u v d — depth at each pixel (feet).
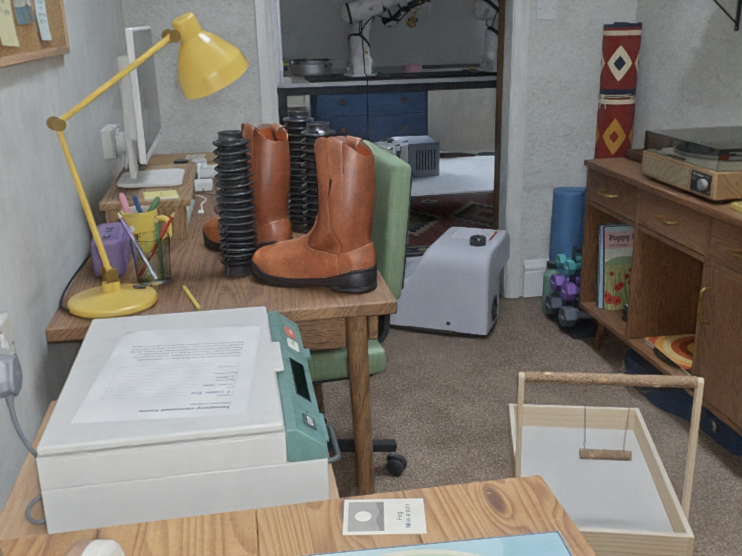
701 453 7.713
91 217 4.620
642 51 10.982
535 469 7.456
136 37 5.965
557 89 11.203
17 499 3.599
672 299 8.922
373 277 4.977
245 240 5.269
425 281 10.485
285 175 5.482
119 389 3.463
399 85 14.676
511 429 7.734
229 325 4.164
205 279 5.296
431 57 18.718
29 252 4.671
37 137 5.077
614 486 7.169
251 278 5.296
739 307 6.921
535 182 11.568
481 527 2.788
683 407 8.337
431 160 17.095
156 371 3.633
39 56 5.049
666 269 8.793
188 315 4.316
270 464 3.199
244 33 10.255
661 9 10.439
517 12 10.747
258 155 5.385
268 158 5.381
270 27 10.257
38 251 4.879
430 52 18.679
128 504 3.142
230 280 5.265
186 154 10.250
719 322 7.226
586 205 9.770
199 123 10.496
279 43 14.044
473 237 10.407
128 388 3.470
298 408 3.375
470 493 2.986
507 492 2.988
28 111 4.904
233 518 2.868
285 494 3.252
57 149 5.626
